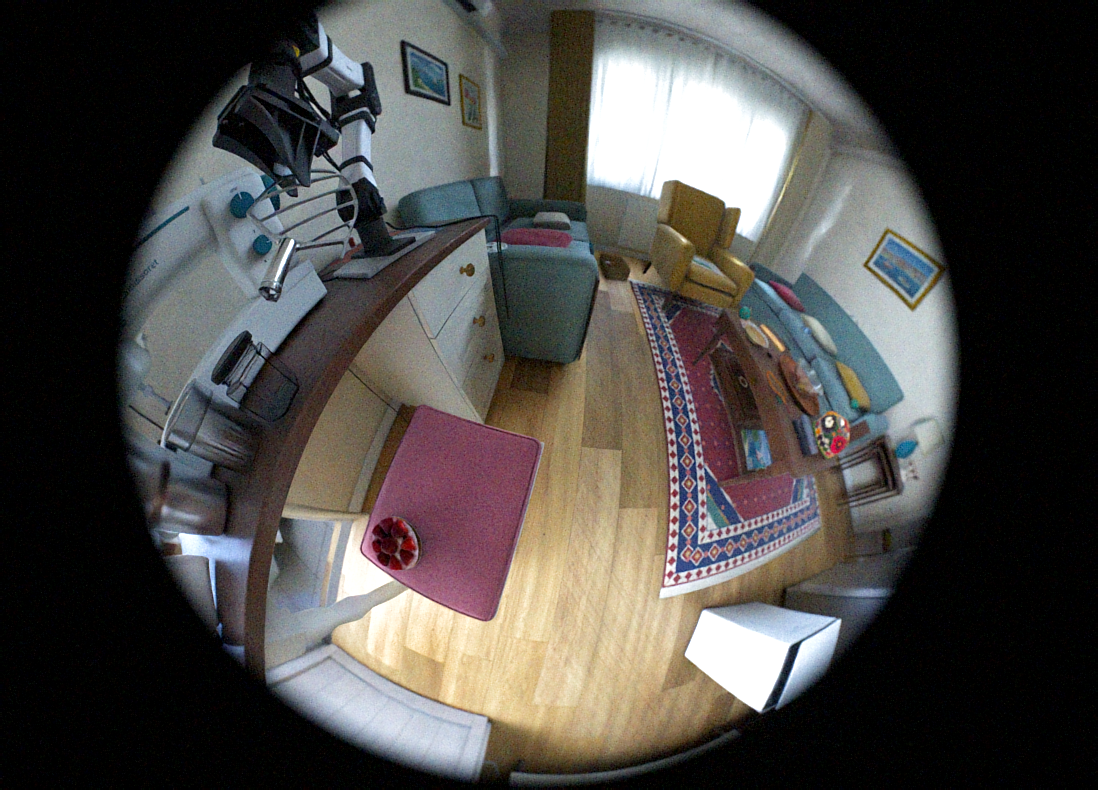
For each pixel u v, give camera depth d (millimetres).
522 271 621
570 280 619
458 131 680
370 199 205
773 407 422
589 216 1842
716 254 1232
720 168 873
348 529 489
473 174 1051
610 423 889
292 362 142
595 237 2036
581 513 653
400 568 194
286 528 351
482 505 309
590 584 465
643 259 2093
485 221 436
